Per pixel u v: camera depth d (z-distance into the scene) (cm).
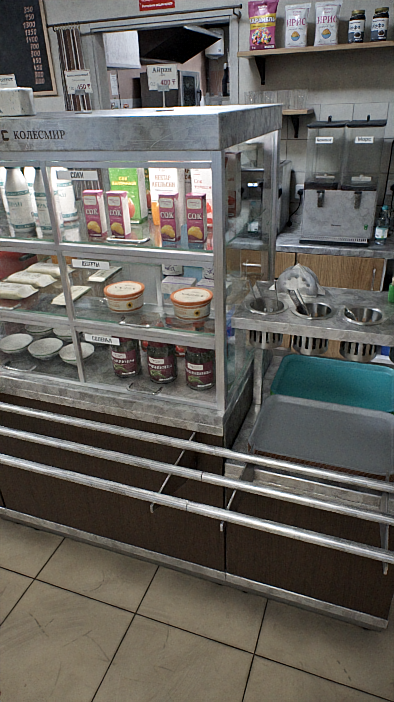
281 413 157.0
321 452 139.3
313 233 290.0
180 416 139.3
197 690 151.2
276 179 160.4
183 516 160.3
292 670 155.4
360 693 148.8
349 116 291.9
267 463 124.8
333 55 280.3
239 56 274.3
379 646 161.1
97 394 147.0
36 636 168.5
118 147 109.3
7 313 147.9
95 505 174.5
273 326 122.9
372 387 170.3
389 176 299.6
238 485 117.8
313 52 267.1
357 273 275.4
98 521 178.6
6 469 183.5
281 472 137.5
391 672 153.8
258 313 127.3
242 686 151.8
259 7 269.6
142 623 171.2
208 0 289.1
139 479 159.2
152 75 121.2
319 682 152.0
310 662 157.4
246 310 129.6
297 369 183.3
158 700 149.1
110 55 605.9
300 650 160.9
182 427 141.1
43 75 344.0
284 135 309.4
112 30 316.6
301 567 152.0
